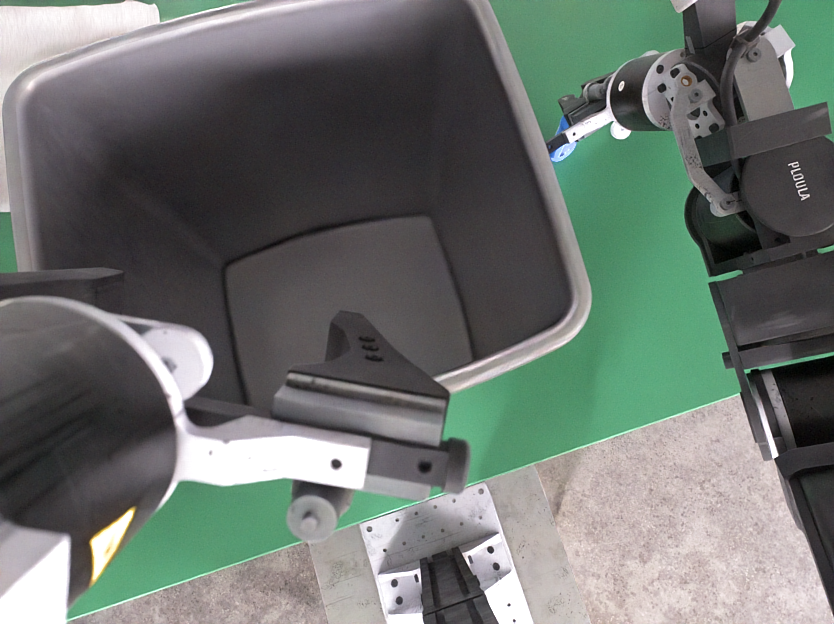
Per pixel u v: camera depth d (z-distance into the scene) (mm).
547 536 851
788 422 340
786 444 345
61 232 300
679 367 571
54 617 71
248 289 573
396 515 845
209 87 346
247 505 531
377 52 352
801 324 332
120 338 111
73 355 98
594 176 622
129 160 377
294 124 405
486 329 485
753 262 342
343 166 476
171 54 313
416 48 354
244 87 355
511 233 354
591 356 572
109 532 93
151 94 334
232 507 530
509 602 818
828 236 327
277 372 555
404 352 563
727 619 1259
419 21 332
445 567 715
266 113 385
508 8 675
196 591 1255
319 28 325
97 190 351
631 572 1280
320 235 588
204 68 330
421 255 586
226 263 574
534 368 568
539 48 662
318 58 348
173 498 531
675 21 675
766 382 354
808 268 329
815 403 334
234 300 570
